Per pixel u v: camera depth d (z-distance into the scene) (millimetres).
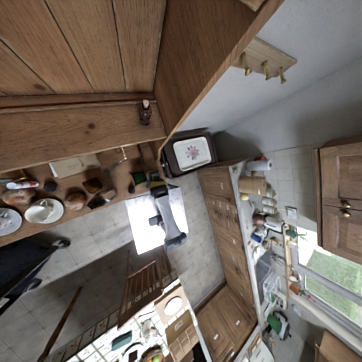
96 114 288
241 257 1405
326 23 294
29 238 914
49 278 1079
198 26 129
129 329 780
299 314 1389
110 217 1342
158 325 893
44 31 148
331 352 999
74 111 266
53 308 1091
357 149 518
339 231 675
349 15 284
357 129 632
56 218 500
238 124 1391
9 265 835
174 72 211
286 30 288
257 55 339
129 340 746
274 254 1512
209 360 1300
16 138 222
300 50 381
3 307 777
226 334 1492
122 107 317
